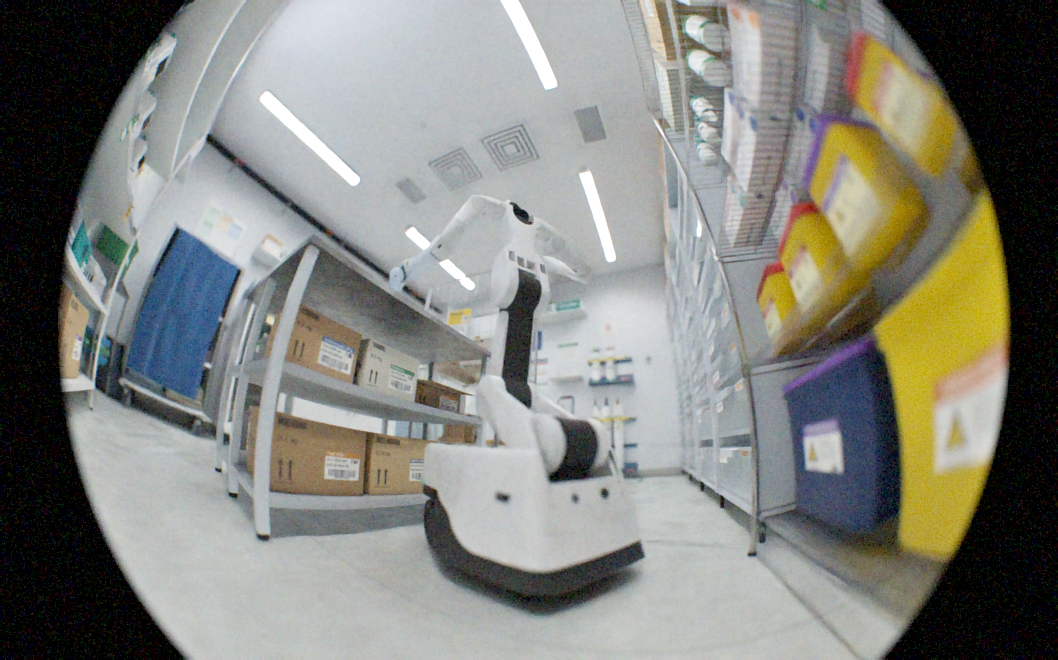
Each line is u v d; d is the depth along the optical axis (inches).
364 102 68.17
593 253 150.32
